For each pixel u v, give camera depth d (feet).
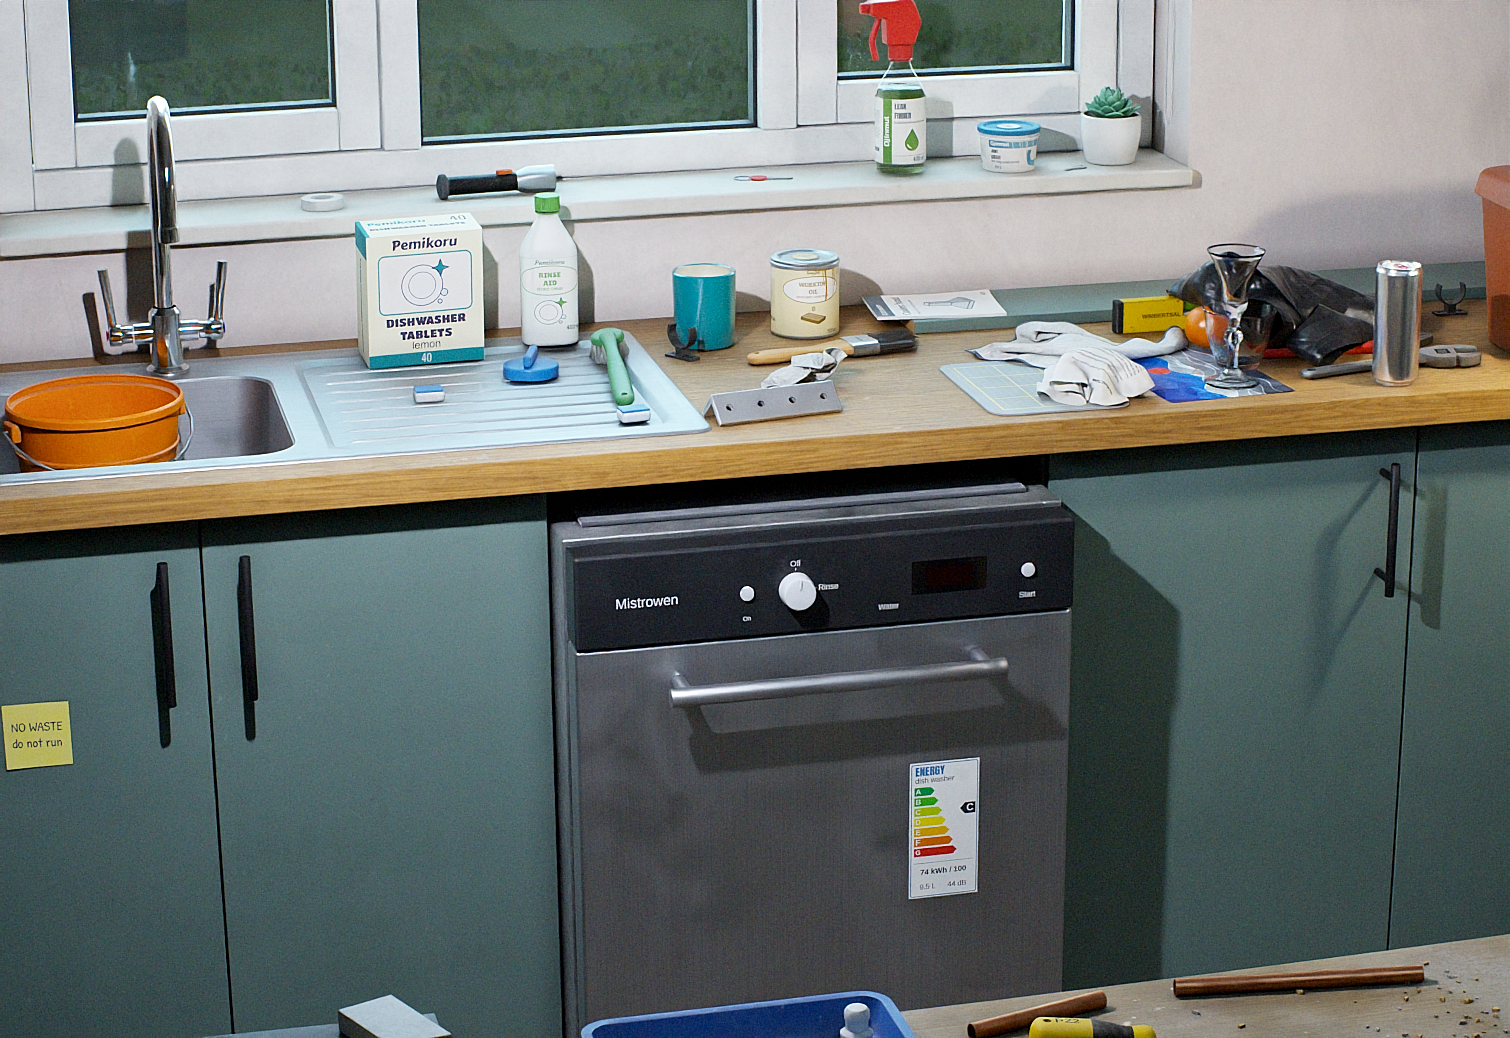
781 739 12.339
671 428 12.402
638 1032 8.730
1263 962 13.594
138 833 12.224
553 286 13.546
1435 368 13.249
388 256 13.193
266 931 12.464
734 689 12.024
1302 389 12.937
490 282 13.915
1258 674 13.194
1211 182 14.590
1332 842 13.509
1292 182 14.686
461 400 12.859
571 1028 12.783
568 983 12.763
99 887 12.247
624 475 12.152
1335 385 12.994
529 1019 12.841
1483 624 13.389
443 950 12.666
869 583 12.230
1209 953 13.516
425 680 12.331
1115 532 12.855
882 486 12.654
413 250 13.216
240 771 12.254
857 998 8.867
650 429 12.391
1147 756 13.176
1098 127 14.455
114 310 13.163
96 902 12.262
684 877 12.406
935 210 14.311
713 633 12.135
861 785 12.476
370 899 12.531
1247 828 13.388
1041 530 12.340
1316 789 13.416
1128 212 14.534
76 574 11.881
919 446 12.406
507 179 13.939
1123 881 13.315
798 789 12.416
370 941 12.581
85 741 12.071
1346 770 13.426
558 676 12.406
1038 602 12.423
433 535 12.175
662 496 12.545
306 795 12.346
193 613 12.033
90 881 12.232
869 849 12.563
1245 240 14.711
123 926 12.316
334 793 12.371
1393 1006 9.014
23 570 11.827
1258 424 12.728
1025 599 12.406
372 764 12.375
